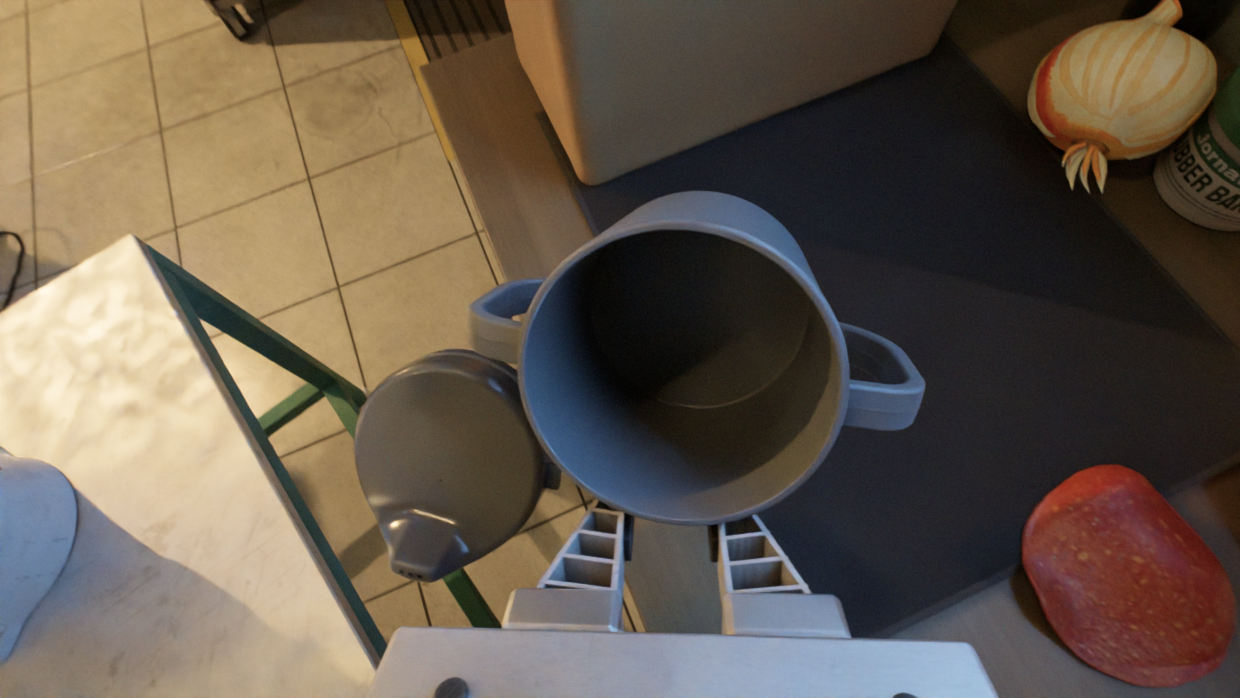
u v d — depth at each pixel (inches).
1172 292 12.02
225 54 59.19
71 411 20.14
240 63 58.57
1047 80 12.54
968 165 13.48
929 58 14.75
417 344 45.65
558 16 9.85
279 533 18.13
